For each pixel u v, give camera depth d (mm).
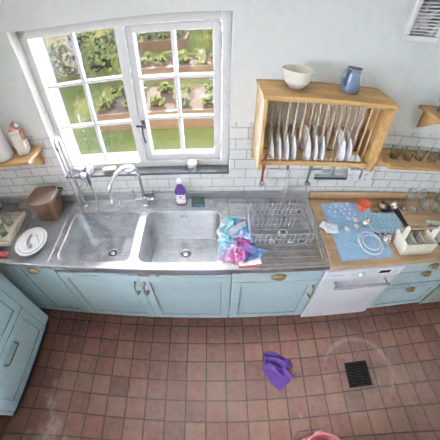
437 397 1670
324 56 1248
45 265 1542
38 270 1632
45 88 1401
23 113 1430
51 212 1742
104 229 2003
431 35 1136
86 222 1947
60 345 2001
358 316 2184
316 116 1440
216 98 1522
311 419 1633
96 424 1603
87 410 1664
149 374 1884
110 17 1099
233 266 1555
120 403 1716
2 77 1259
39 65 1315
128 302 1944
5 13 1048
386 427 1562
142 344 2056
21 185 1851
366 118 1473
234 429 1610
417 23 1075
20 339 1673
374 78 1313
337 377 1831
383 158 1560
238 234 1721
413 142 1601
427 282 1835
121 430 1586
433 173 1787
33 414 1620
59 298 1957
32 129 1515
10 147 1502
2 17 1058
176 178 1845
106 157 1819
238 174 1825
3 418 1596
